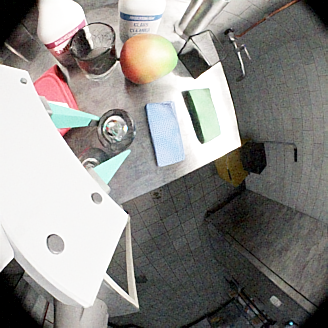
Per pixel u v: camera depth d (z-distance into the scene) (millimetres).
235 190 1684
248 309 1491
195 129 300
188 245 1549
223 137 334
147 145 267
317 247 428
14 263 587
